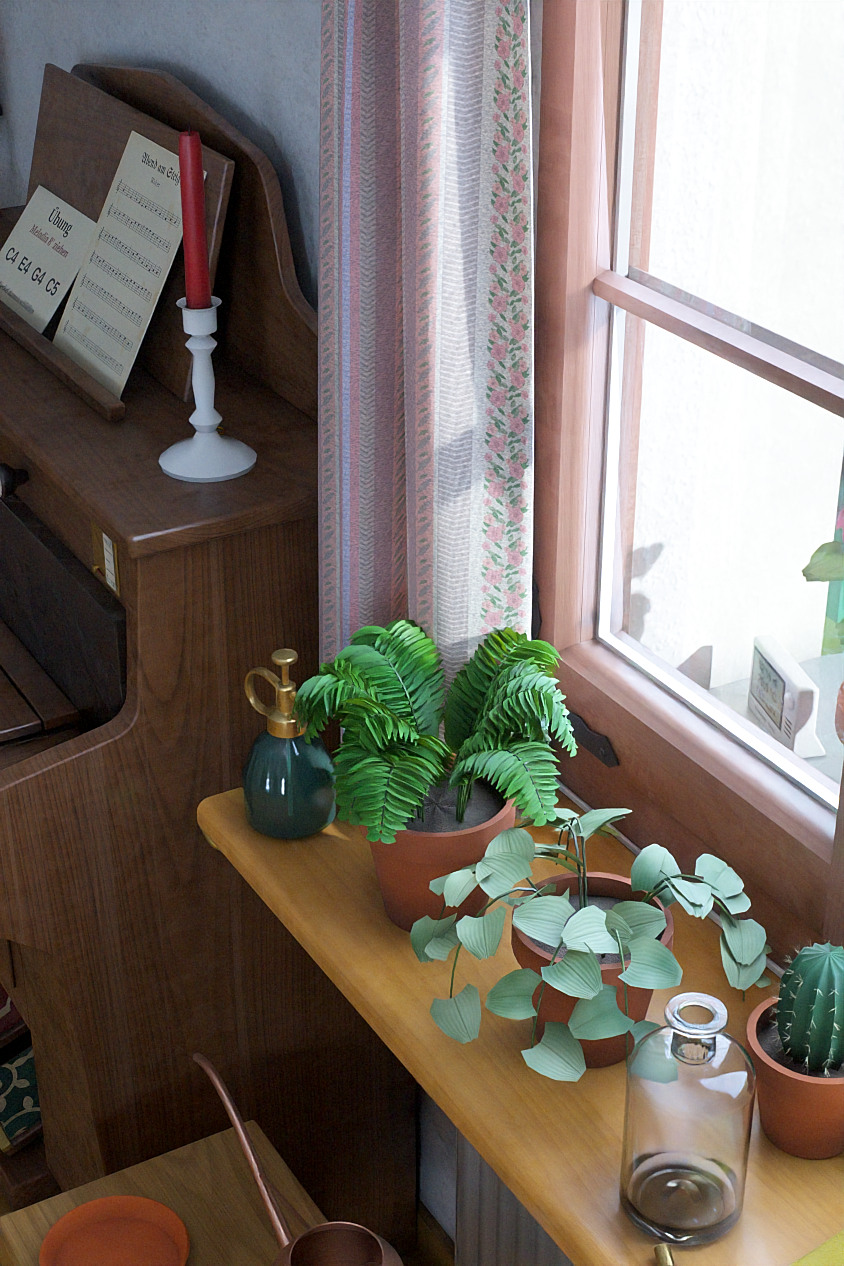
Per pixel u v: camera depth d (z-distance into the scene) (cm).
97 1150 205.7
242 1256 181.2
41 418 198.1
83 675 194.9
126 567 179.8
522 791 148.0
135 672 182.6
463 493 157.1
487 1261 195.9
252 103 203.7
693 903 141.3
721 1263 131.0
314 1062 215.1
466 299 150.6
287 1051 212.3
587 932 137.9
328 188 159.6
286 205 202.5
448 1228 231.2
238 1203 187.1
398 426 163.4
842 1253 130.9
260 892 170.9
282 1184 189.3
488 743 150.5
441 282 149.8
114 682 186.6
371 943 161.4
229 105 208.7
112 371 203.5
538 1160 139.5
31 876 185.6
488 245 148.9
